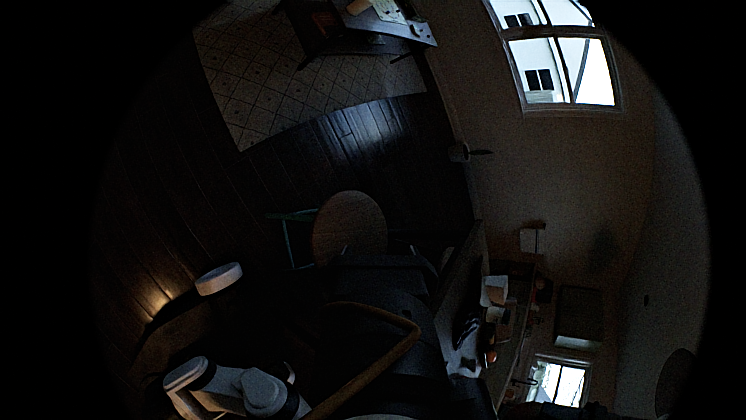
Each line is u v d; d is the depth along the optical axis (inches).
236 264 24.74
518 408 7.56
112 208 9.42
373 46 36.16
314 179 39.06
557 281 109.07
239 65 19.80
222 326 21.84
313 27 23.05
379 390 3.35
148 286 16.15
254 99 25.00
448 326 23.05
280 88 28.10
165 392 11.08
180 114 15.38
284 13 20.06
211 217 24.50
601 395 57.66
